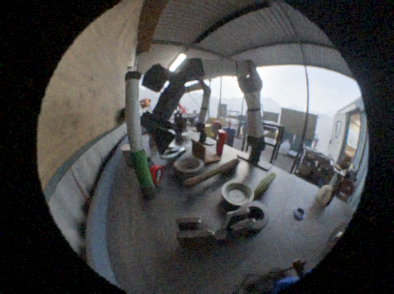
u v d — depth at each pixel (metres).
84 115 0.103
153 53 1.151
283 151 2.688
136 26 0.214
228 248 0.116
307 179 0.973
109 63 0.160
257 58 1.337
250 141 0.426
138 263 0.058
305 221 0.111
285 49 0.686
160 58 1.414
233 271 0.064
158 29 0.560
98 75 0.122
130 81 0.127
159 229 0.148
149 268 0.056
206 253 0.108
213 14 0.389
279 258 0.058
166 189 0.273
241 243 0.122
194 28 0.662
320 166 0.732
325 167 0.649
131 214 0.164
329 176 0.573
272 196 0.238
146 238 0.119
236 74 0.261
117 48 0.164
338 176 0.437
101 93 0.173
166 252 0.101
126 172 0.319
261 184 0.254
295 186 0.256
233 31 0.686
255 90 0.295
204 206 0.225
